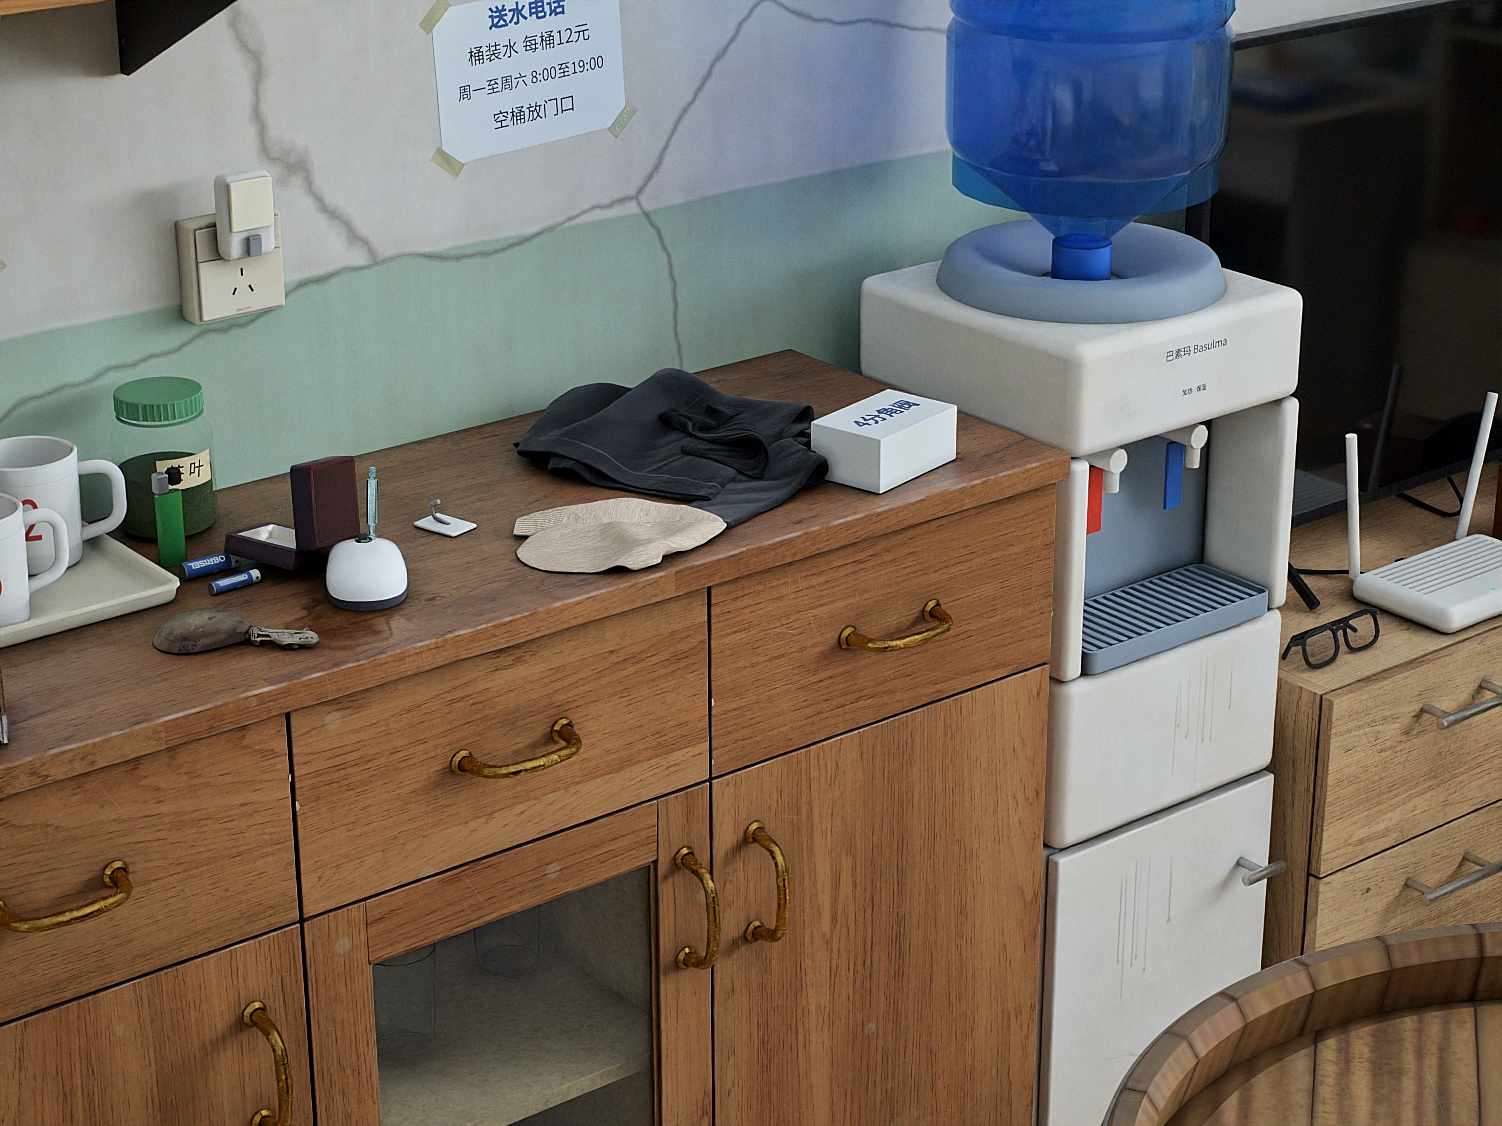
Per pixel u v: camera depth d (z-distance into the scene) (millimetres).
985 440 2680
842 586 2534
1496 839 3262
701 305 2854
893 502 2533
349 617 2301
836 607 2537
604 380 2806
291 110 2510
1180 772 2934
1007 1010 2836
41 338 2425
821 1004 2669
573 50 2674
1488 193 3318
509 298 2710
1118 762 2870
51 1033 2160
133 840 2156
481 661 2311
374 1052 2362
